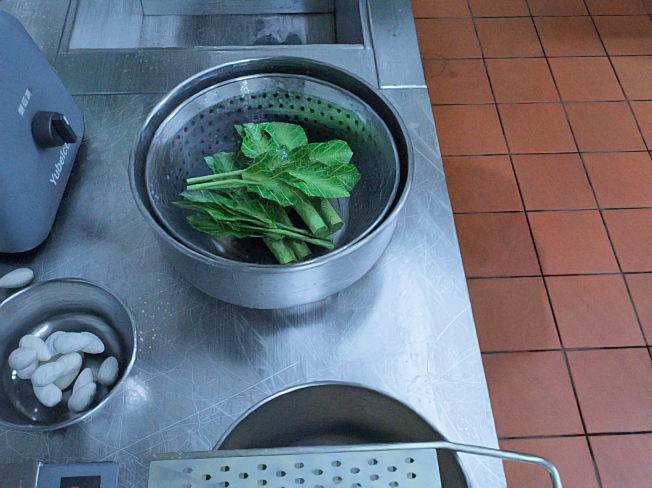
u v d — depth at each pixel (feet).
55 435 1.899
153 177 2.107
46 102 2.199
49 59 2.765
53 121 2.101
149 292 2.163
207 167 2.384
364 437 1.867
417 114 2.630
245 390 1.984
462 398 1.983
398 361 2.045
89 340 1.969
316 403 1.799
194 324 2.102
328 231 2.126
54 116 2.103
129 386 1.984
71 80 2.699
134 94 2.675
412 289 2.188
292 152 2.143
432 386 2.003
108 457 1.868
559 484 1.602
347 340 2.081
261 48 2.831
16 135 2.025
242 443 1.737
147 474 1.844
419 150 2.525
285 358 2.044
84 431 1.907
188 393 1.976
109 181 2.414
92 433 1.904
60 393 1.918
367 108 2.254
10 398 1.936
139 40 4.221
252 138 2.245
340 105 2.323
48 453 1.871
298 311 2.135
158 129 2.176
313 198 2.097
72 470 1.785
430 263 2.245
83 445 1.885
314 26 4.329
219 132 2.375
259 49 2.830
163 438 1.900
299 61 2.321
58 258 2.228
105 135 2.537
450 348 2.073
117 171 2.441
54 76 2.259
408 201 2.389
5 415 1.822
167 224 1.966
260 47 2.834
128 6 3.937
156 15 4.360
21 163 2.048
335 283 2.025
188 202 2.118
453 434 1.923
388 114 2.218
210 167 2.264
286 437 1.844
